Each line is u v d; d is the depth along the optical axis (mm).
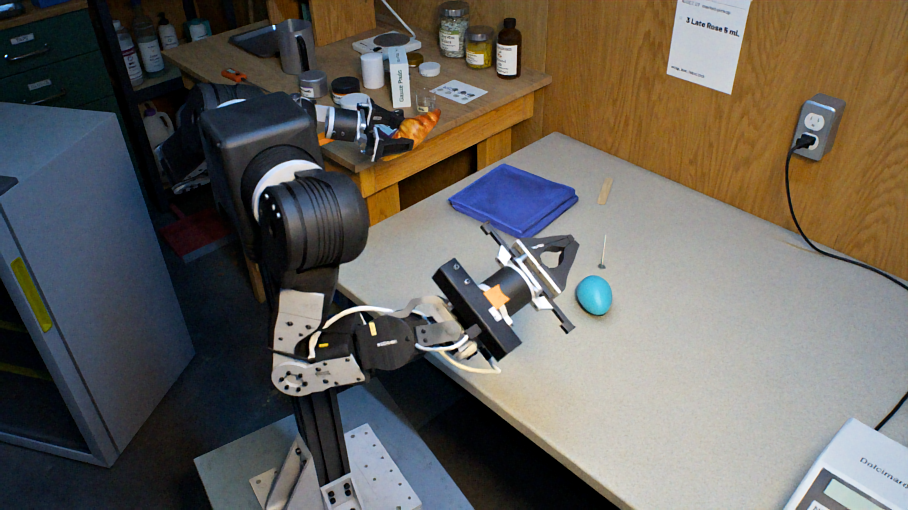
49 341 1671
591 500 1833
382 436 1433
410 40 1917
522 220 1468
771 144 1402
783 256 1381
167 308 2109
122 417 1970
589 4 1582
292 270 787
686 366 1163
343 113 1255
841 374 1136
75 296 1735
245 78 1800
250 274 2443
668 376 1148
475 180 1645
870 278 1319
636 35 1526
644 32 1508
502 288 882
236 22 2833
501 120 1742
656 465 1015
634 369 1163
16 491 1913
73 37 2421
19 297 1583
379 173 1540
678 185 1597
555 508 1818
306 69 1759
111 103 2605
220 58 1927
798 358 1167
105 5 2475
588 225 1488
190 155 1069
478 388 1146
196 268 2673
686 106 1510
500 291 880
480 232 1482
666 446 1040
